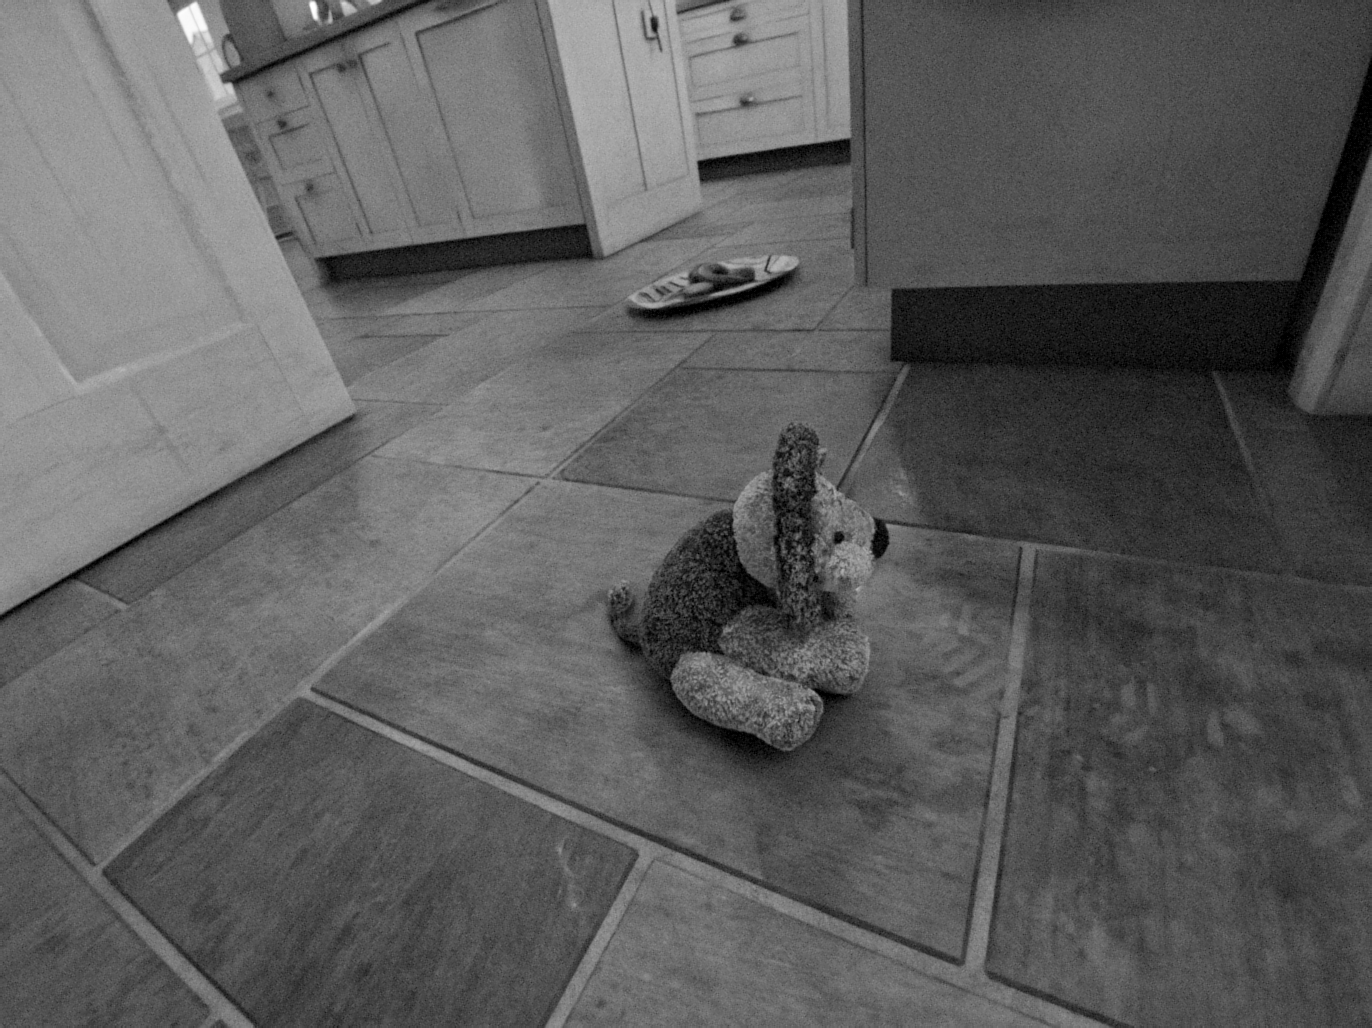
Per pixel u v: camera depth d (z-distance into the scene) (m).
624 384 1.174
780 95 3.446
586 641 0.612
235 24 2.483
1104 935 0.339
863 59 0.835
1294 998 0.298
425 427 1.170
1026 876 0.372
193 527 0.986
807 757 0.466
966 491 0.710
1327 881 0.337
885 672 0.519
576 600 0.667
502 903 0.413
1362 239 0.625
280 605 0.756
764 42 3.340
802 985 0.346
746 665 0.490
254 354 1.098
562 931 0.392
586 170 2.118
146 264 0.942
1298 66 0.648
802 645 0.477
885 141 0.874
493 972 0.378
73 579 0.918
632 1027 0.343
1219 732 0.423
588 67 2.061
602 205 2.220
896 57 0.813
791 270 1.672
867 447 0.836
